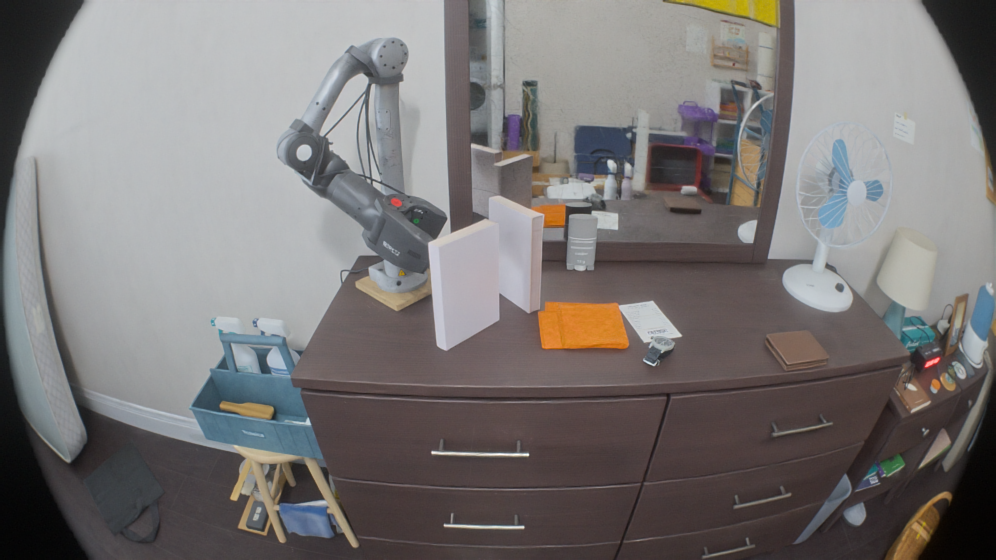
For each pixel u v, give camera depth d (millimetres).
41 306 1077
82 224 1111
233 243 1149
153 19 832
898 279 949
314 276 1193
